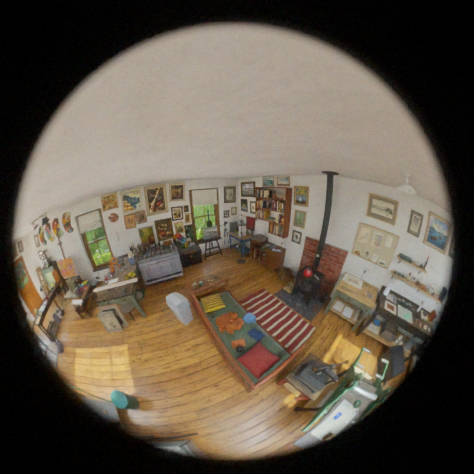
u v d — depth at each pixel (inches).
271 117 19.20
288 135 27.46
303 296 95.48
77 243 82.88
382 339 31.20
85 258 93.45
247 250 184.58
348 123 12.00
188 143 33.77
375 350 30.74
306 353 55.07
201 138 31.23
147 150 31.21
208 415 22.31
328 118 13.64
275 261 132.80
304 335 68.27
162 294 111.34
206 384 41.82
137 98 7.55
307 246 111.30
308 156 43.82
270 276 138.68
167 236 152.73
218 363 55.91
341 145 23.52
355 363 20.83
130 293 70.55
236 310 79.20
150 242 142.36
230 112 18.11
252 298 109.56
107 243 114.39
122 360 40.74
